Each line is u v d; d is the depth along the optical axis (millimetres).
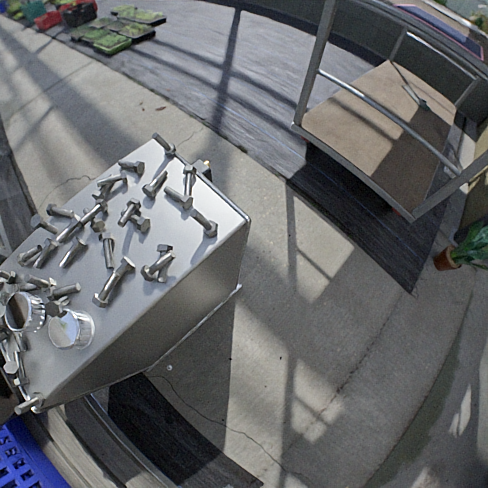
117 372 362
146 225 272
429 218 921
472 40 363
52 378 206
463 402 604
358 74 1373
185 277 262
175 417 623
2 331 219
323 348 717
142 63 1338
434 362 681
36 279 219
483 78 281
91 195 296
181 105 1136
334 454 575
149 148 328
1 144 1068
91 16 1854
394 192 728
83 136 1057
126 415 614
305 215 901
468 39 352
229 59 1349
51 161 996
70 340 199
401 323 745
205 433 608
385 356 701
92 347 224
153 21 1595
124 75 1279
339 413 632
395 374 674
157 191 299
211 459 573
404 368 680
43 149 1032
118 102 1161
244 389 667
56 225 278
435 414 600
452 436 552
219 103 1145
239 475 552
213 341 723
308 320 753
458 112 1354
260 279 803
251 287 792
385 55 1576
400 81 1066
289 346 720
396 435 585
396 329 737
